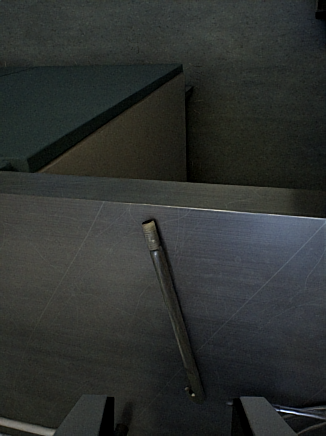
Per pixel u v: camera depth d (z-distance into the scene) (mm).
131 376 294
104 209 226
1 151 382
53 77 829
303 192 221
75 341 291
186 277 234
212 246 219
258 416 95
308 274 211
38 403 347
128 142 610
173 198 222
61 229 242
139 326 265
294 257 208
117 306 261
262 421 93
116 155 567
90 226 234
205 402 286
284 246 207
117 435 318
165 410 303
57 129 446
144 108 673
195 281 234
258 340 243
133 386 299
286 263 211
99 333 280
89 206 227
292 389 256
